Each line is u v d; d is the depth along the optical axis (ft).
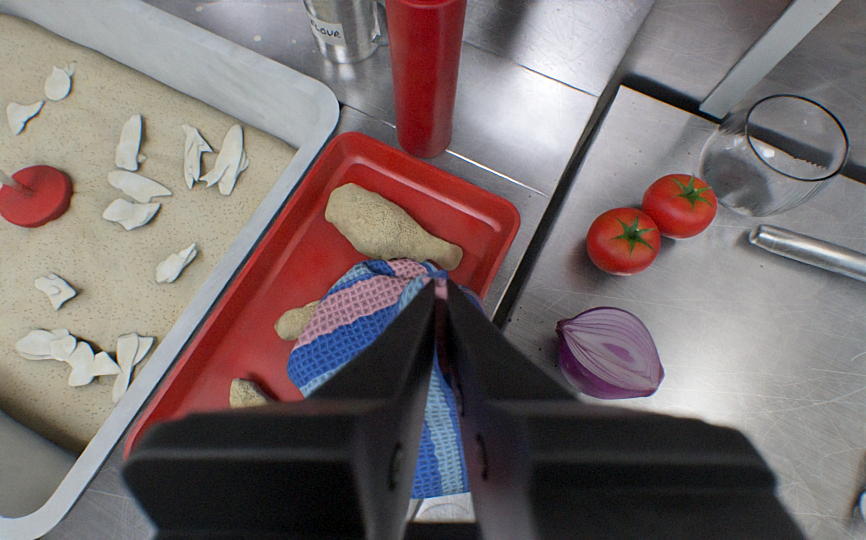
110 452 1.091
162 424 0.170
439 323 0.385
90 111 1.827
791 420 1.139
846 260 1.188
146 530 1.047
